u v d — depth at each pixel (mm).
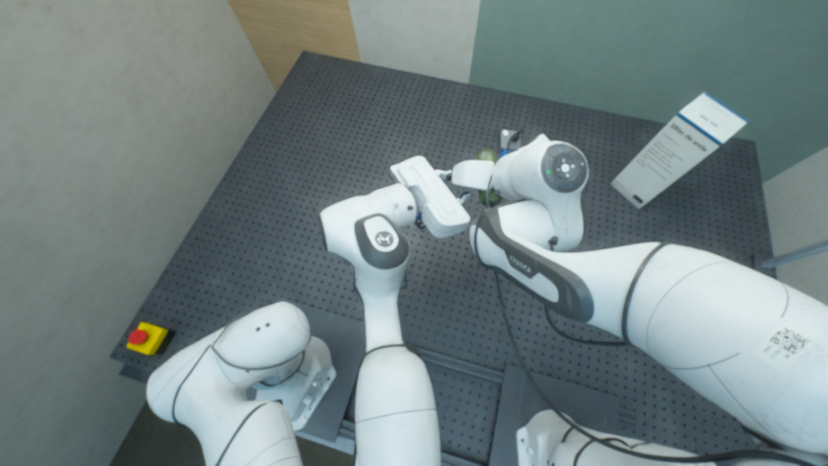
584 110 1252
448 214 643
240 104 1669
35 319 1061
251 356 503
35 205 987
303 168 1144
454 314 940
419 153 1170
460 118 1236
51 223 1037
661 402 848
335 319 898
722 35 1039
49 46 928
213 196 1099
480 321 932
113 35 1068
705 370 236
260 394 748
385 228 546
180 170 1433
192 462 1476
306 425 796
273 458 421
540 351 899
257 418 447
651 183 985
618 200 1092
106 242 1212
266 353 509
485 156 740
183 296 961
